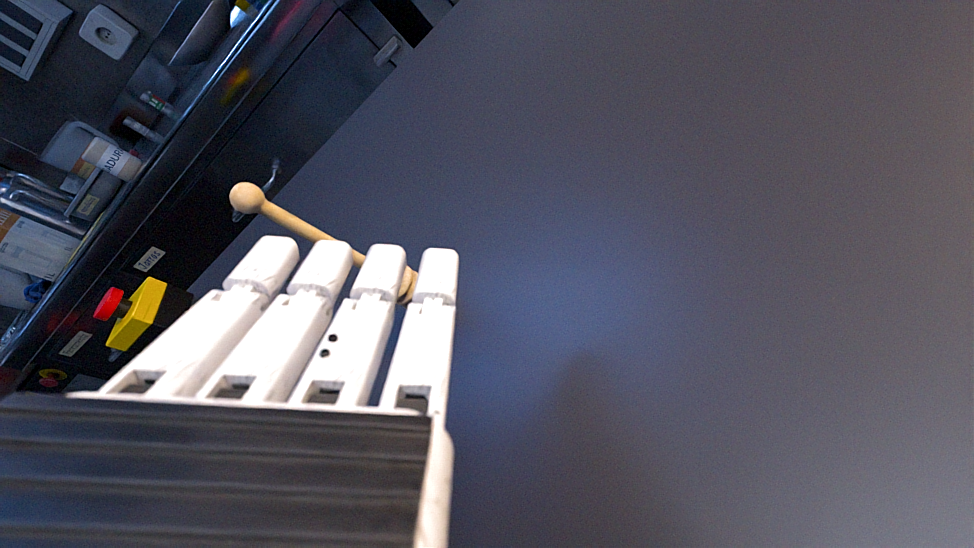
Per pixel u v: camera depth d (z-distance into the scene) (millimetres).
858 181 133
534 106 263
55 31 976
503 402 181
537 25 306
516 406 176
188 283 952
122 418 72
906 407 105
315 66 672
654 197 178
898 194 125
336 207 393
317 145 769
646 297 161
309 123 737
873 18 153
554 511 148
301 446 68
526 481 159
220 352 112
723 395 131
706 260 153
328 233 378
